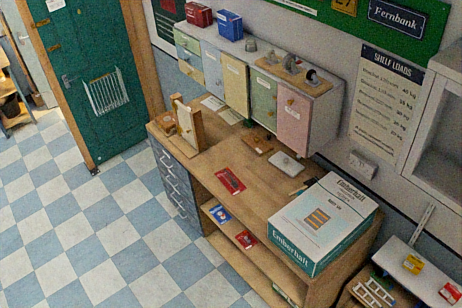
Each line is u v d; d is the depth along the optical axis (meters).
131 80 3.159
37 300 2.444
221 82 1.953
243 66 1.690
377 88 1.411
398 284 1.928
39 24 2.341
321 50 1.564
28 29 2.321
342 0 1.299
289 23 1.635
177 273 2.576
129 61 3.036
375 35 1.276
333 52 1.513
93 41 2.713
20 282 2.555
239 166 2.056
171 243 2.765
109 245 2.778
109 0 2.605
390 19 1.175
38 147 3.713
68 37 2.559
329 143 1.856
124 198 3.119
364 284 1.954
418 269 1.533
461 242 1.412
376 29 1.258
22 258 2.714
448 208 1.115
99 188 3.222
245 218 1.801
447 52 0.943
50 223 2.963
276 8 1.649
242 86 1.789
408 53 1.199
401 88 1.312
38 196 3.198
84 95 2.927
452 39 1.044
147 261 2.660
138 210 3.015
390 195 1.661
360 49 1.384
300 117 1.552
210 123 2.344
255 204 1.859
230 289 2.461
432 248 1.579
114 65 2.954
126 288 2.504
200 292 2.458
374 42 1.297
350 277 2.085
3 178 3.407
